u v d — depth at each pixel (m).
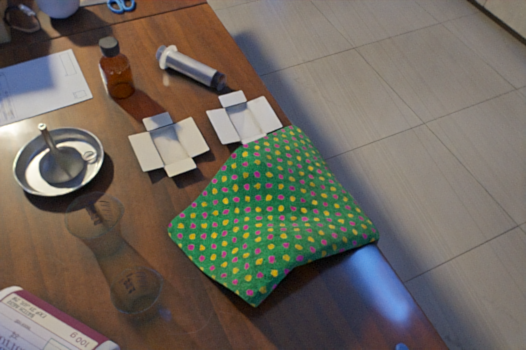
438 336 0.545
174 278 0.577
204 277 0.579
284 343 0.533
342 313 0.557
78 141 0.706
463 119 2.060
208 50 0.857
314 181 0.654
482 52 2.367
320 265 0.595
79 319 0.541
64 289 0.562
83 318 0.542
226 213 0.620
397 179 1.837
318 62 2.268
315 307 0.561
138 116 0.746
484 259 1.631
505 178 1.861
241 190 0.625
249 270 0.539
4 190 0.648
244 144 0.650
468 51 2.368
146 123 0.720
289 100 2.095
